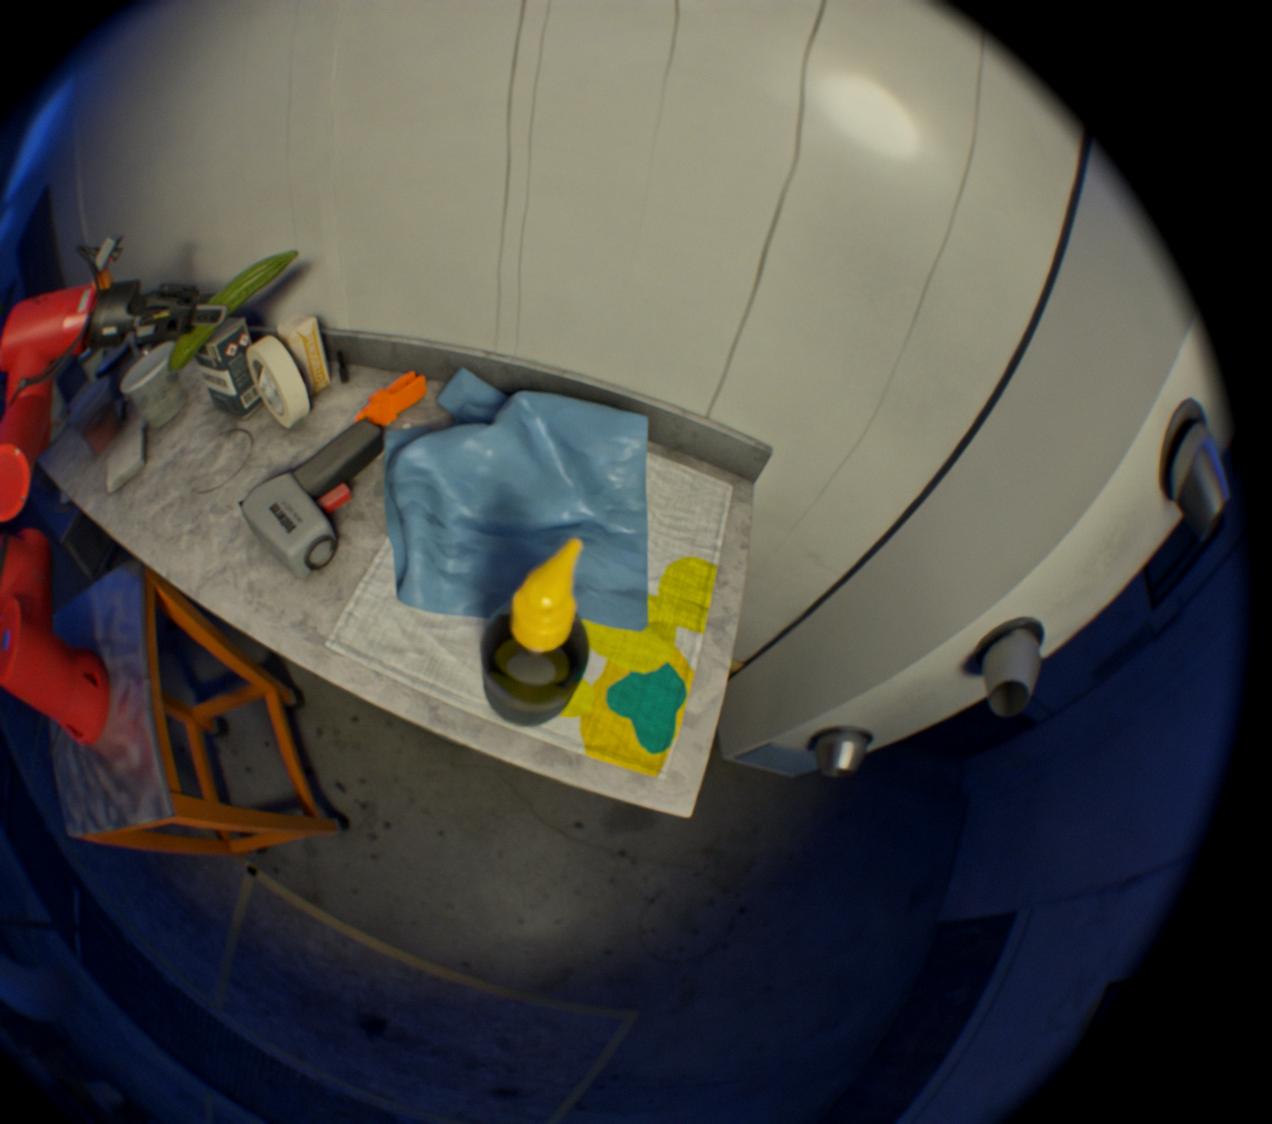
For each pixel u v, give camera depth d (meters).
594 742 0.334
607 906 1.007
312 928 0.879
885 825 1.093
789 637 0.694
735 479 0.471
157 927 0.693
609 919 0.987
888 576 0.456
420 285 0.423
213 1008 0.573
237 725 1.140
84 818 0.299
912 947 0.778
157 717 0.432
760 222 0.247
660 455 0.476
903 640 0.429
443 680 0.348
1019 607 0.250
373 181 0.299
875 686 0.480
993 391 0.224
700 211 0.263
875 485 0.418
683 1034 0.759
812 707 0.625
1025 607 0.243
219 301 0.300
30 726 0.863
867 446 0.385
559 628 0.222
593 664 0.363
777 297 0.306
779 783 1.186
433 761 1.171
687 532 0.430
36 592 0.285
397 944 0.901
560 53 0.134
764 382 0.390
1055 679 0.571
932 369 0.265
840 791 1.168
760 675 0.787
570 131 0.223
